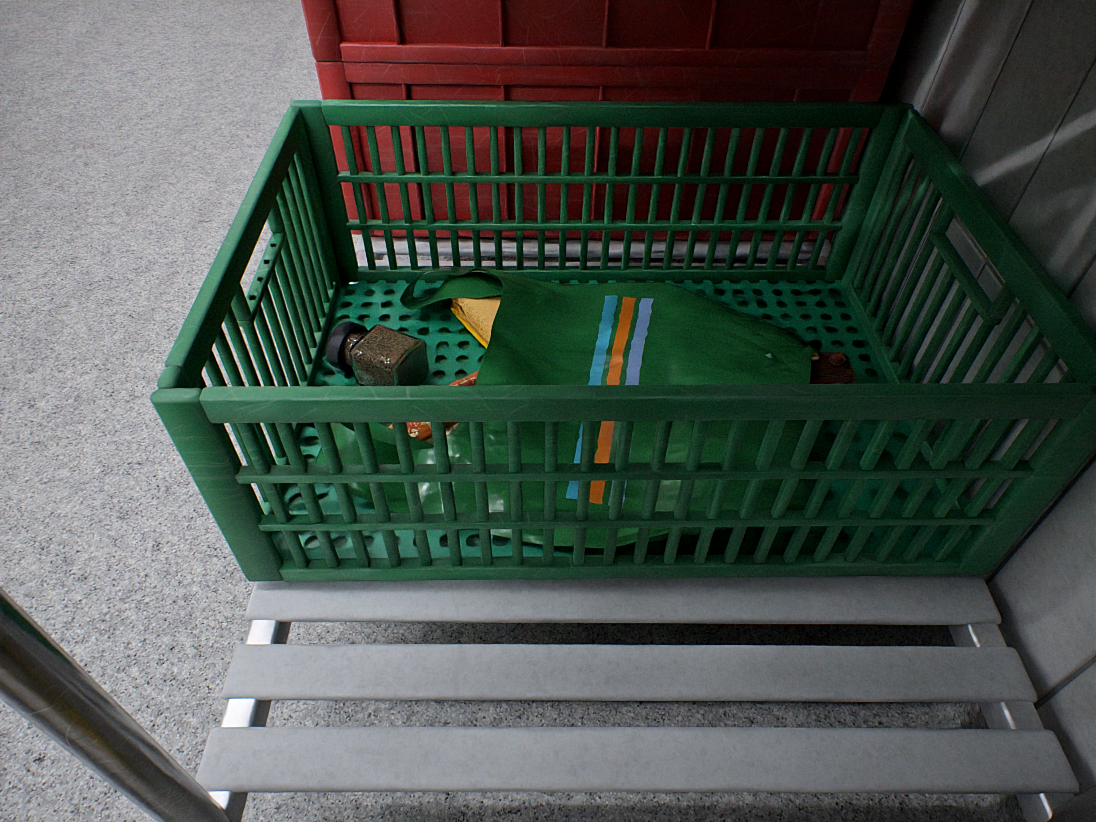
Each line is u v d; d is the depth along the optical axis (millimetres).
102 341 1038
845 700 552
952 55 718
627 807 643
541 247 832
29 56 1677
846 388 457
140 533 825
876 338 782
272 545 564
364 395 446
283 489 650
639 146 748
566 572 592
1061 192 566
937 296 668
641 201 901
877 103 726
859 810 645
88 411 948
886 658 570
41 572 790
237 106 1531
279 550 610
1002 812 632
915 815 643
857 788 508
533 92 805
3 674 294
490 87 801
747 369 698
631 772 511
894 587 612
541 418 460
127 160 1375
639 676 557
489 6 741
